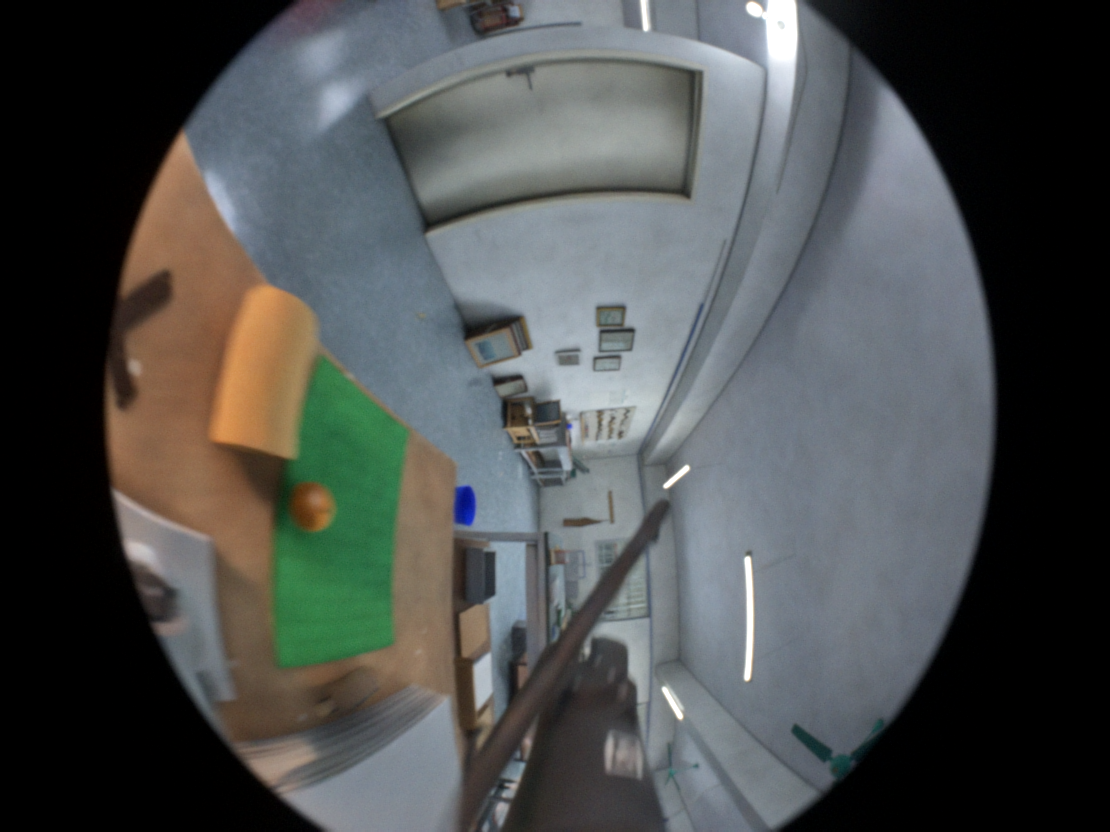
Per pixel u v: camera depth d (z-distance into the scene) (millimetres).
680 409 3538
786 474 1788
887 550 451
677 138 1102
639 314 2455
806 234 1103
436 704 222
